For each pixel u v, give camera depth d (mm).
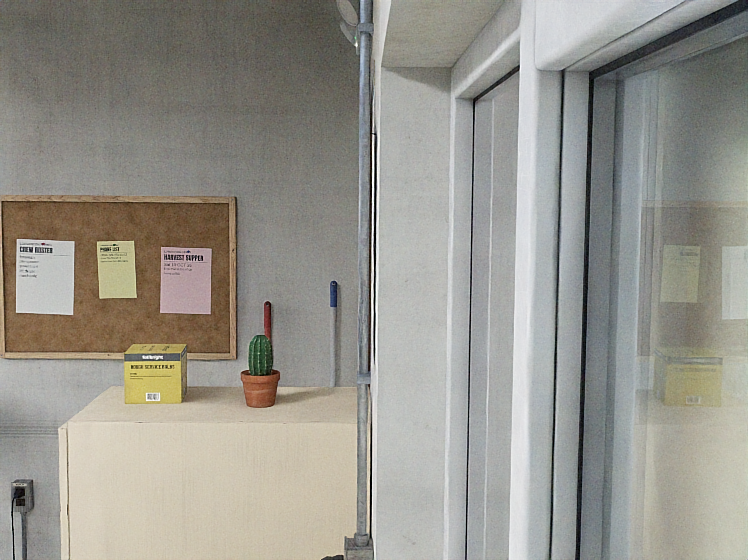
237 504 2153
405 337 1548
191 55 3758
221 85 3770
